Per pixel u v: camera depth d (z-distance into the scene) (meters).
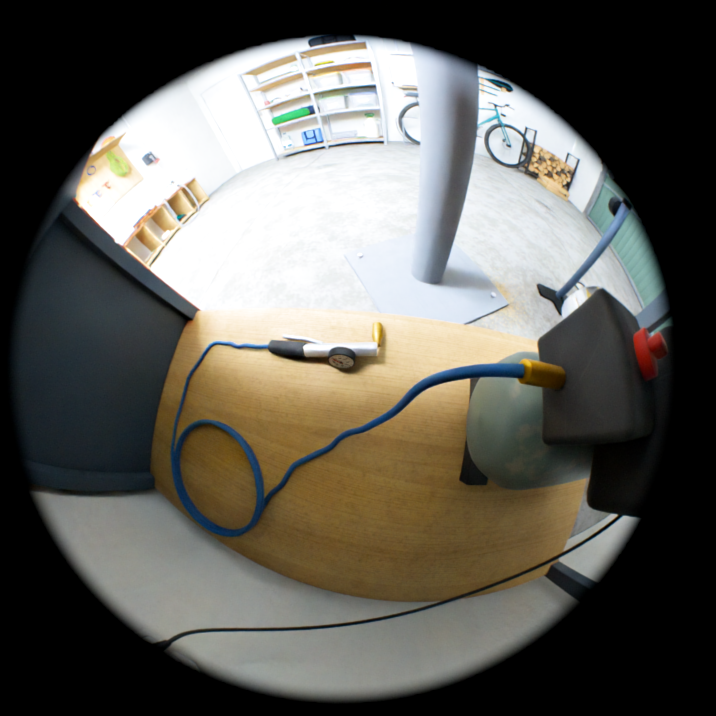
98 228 0.112
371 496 0.276
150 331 0.376
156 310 0.382
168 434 0.386
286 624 0.122
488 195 0.722
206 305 0.752
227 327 0.444
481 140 0.910
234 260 0.823
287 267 0.709
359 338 0.365
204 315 0.484
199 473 0.338
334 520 0.272
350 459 0.302
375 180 0.896
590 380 0.053
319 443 0.319
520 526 0.188
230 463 0.334
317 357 0.369
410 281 0.569
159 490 0.341
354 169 1.030
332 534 0.263
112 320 0.252
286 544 0.266
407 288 0.563
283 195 1.023
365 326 0.370
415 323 0.354
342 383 0.344
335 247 0.698
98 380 0.227
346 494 0.284
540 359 0.109
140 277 0.283
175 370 0.445
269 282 0.701
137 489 0.283
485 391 0.184
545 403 0.097
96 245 0.129
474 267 0.547
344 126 1.325
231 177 2.028
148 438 0.379
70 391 0.142
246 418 0.357
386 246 0.638
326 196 0.890
